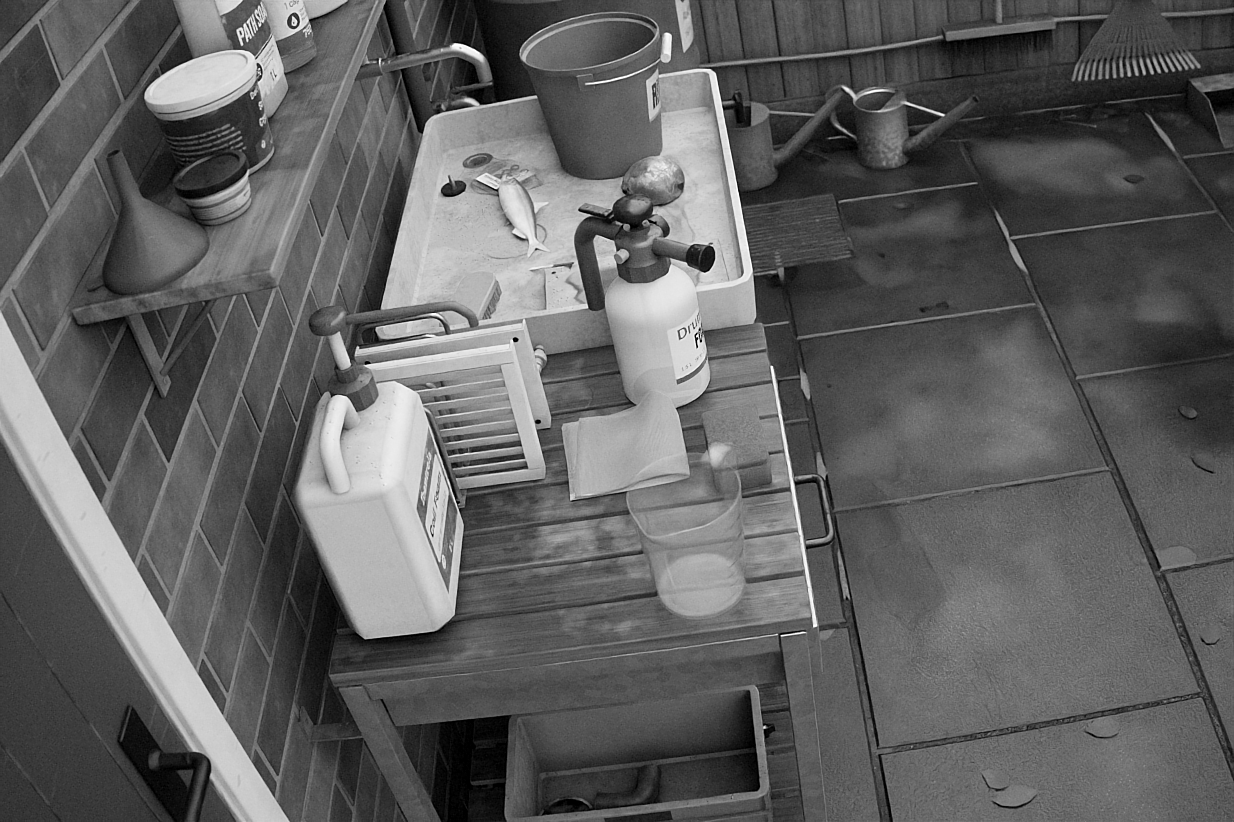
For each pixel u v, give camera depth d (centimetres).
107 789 102.5
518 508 160.4
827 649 239.2
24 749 91.0
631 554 152.0
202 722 120.8
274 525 153.2
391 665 143.4
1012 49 357.8
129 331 121.0
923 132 361.8
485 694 150.8
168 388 127.1
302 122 130.0
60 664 99.0
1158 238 322.2
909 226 345.1
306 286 178.1
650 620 142.4
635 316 161.4
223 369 144.1
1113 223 330.9
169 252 108.6
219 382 142.4
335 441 129.4
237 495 142.8
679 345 164.3
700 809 170.7
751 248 348.9
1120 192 341.9
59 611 100.4
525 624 145.1
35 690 94.3
